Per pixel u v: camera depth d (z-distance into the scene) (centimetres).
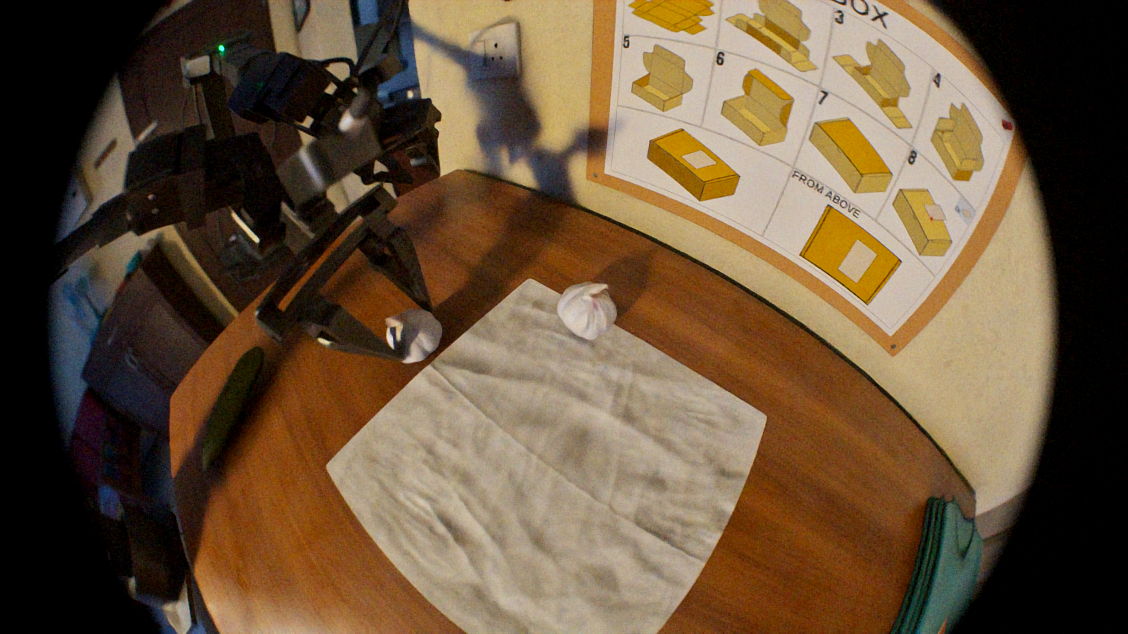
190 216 8.0
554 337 25.9
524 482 18.2
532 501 17.3
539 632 11.3
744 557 13.4
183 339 65.4
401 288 23.6
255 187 10.7
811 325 26.7
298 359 24.1
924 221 9.4
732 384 22.5
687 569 13.5
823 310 24.5
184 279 71.7
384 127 21.7
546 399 22.2
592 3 18.2
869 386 20.5
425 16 28.8
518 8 22.4
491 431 20.5
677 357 24.5
